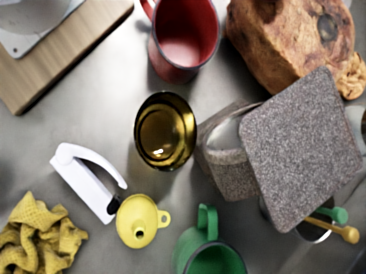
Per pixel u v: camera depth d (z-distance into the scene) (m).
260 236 0.408
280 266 0.413
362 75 0.446
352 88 0.441
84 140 0.359
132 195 0.368
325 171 0.232
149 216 0.341
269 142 0.221
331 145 0.234
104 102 0.366
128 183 0.369
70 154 0.319
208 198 0.393
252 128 0.218
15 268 0.322
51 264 0.321
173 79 0.359
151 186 0.375
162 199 0.378
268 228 0.412
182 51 0.390
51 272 0.318
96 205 0.324
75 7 0.343
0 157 0.336
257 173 0.217
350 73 0.439
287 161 0.224
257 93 0.417
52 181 0.348
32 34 0.329
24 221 0.305
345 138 0.237
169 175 0.382
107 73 0.369
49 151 0.349
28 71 0.332
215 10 0.319
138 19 0.382
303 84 0.230
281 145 0.223
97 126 0.363
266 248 0.409
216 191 0.387
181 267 0.315
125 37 0.376
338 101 0.237
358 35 0.464
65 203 0.350
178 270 0.323
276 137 0.223
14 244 0.323
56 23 0.336
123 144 0.369
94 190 0.324
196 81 0.396
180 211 0.383
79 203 0.354
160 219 0.374
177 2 0.345
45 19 0.313
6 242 0.312
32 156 0.344
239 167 0.285
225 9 0.412
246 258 0.402
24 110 0.341
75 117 0.357
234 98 0.409
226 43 0.410
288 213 0.222
